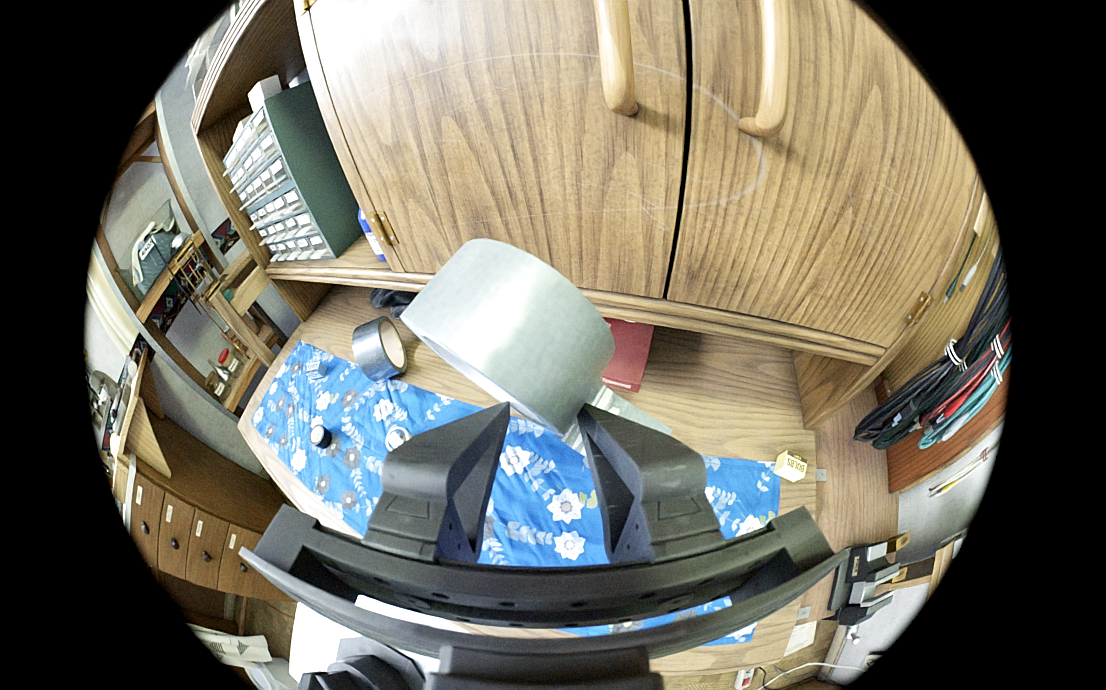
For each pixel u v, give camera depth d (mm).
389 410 394
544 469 322
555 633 192
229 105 165
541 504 294
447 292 88
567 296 90
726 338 404
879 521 159
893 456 198
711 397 349
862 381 185
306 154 247
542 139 147
